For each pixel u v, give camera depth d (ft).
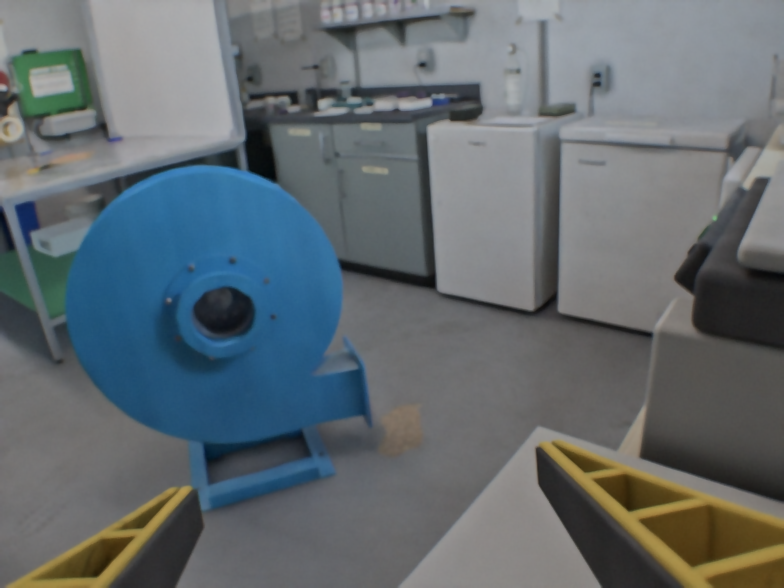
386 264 9.886
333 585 4.371
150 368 4.828
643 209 6.929
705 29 7.240
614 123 7.175
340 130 9.418
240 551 4.758
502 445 5.818
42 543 4.896
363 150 9.269
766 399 1.457
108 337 4.605
